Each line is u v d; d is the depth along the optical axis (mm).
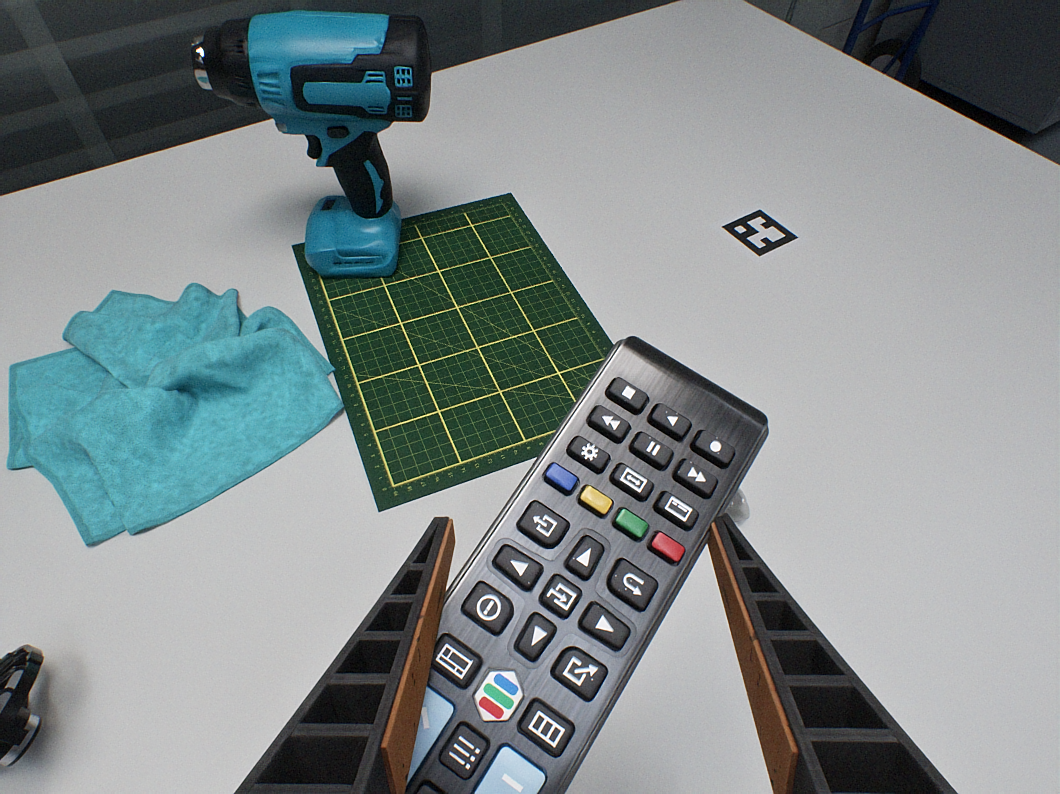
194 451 491
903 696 397
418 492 472
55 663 402
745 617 139
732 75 842
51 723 382
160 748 375
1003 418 522
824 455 499
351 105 483
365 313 578
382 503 467
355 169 542
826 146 748
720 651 411
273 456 489
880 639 417
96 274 606
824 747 111
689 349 561
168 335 539
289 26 460
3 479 477
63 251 625
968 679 403
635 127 767
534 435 503
